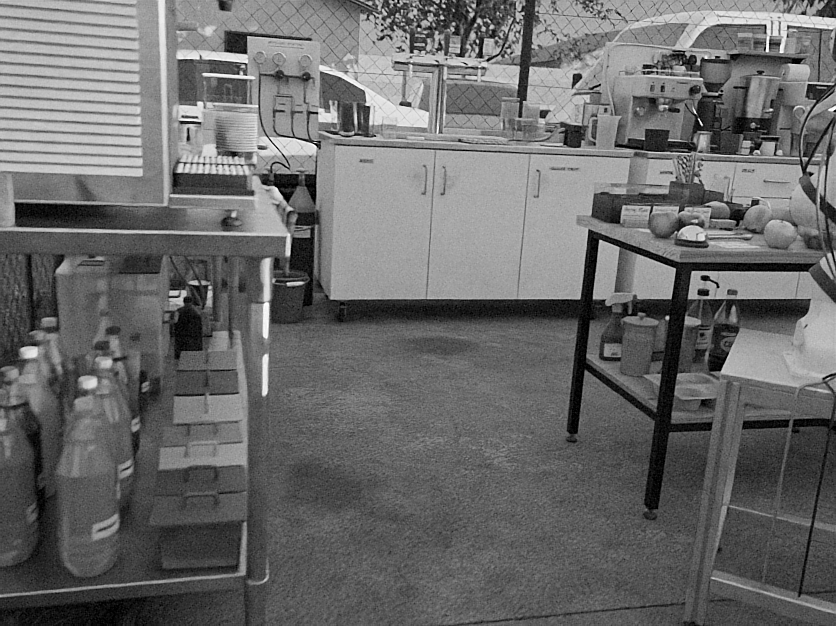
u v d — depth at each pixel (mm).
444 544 2092
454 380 3335
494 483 2446
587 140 4699
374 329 4006
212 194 1372
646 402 2346
